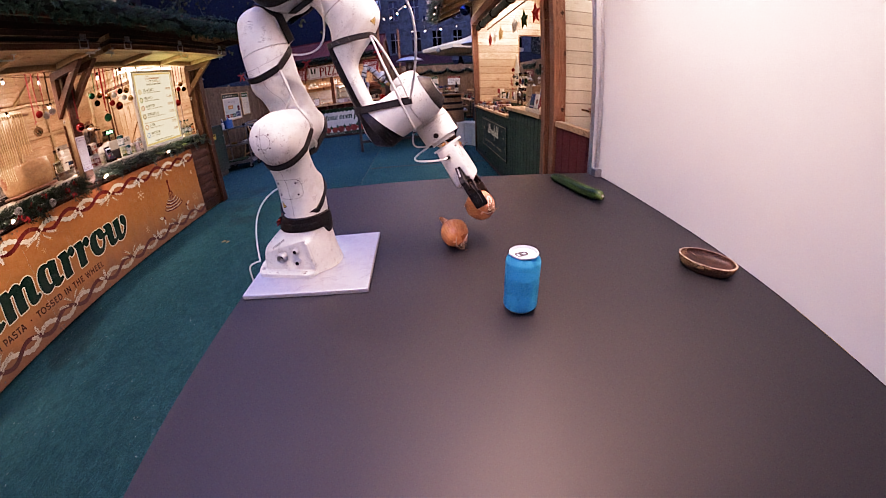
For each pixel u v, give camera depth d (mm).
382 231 1049
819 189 461
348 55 619
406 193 1381
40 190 1640
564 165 2223
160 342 1665
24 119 2570
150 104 2850
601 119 1405
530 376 509
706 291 650
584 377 493
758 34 523
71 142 1839
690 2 707
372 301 721
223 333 636
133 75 2522
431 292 739
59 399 1179
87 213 2026
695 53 757
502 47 5053
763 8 481
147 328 1782
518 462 381
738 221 722
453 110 6540
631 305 640
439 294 730
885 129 292
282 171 690
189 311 1950
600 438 394
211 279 2321
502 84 5348
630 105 1164
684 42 788
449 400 481
